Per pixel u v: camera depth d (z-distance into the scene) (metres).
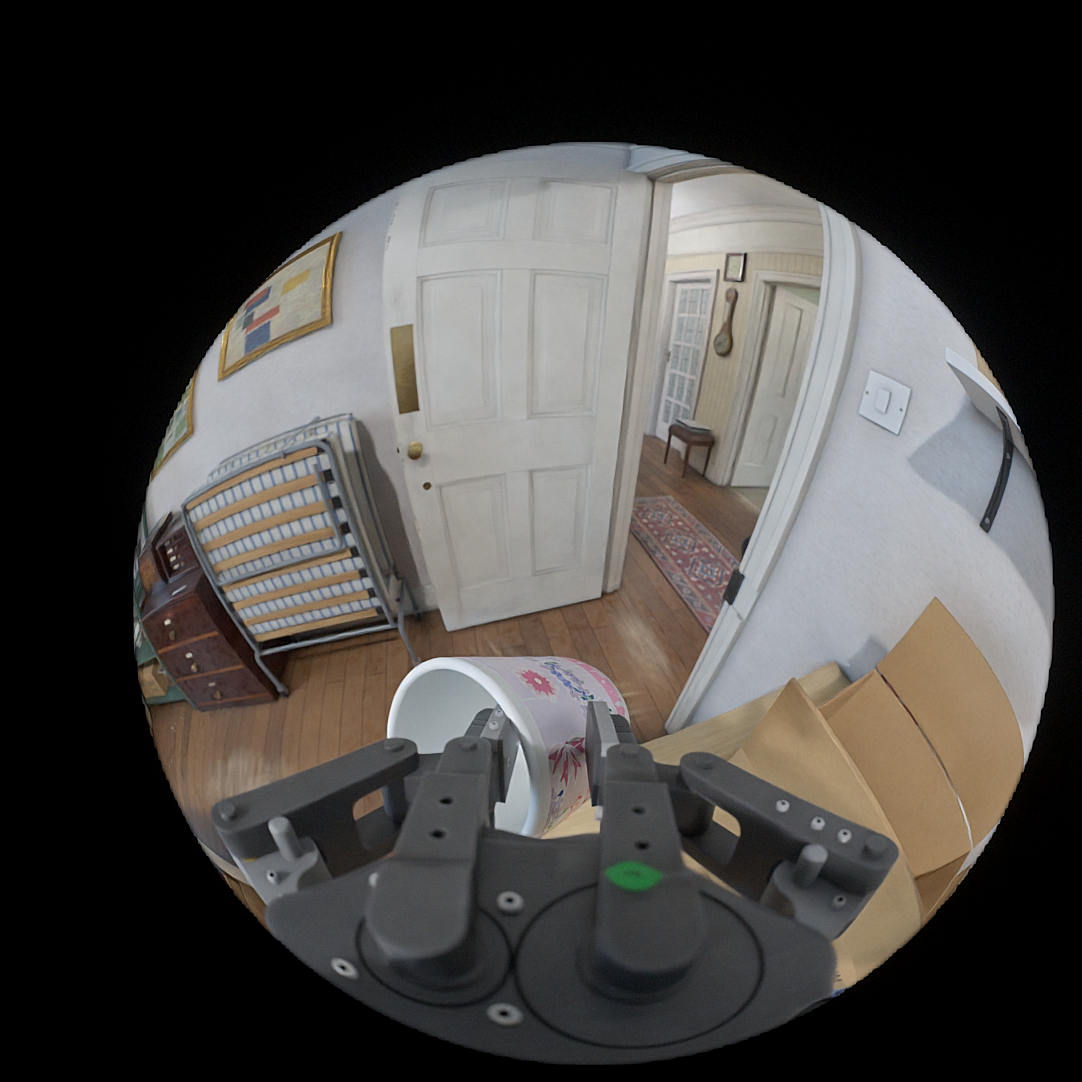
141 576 0.479
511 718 0.103
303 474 0.768
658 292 0.947
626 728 0.111
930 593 0.376
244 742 1.018
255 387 0.700
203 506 0.611
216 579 0.756
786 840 0.051
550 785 0.103
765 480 3.296
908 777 0.259
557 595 1.775
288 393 0.807
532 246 0.685
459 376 0.930
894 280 0.200
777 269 1.614
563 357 1.010
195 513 0.599
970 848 0.123
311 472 0.778
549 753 0.106
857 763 0.338
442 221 0.512
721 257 2.029
